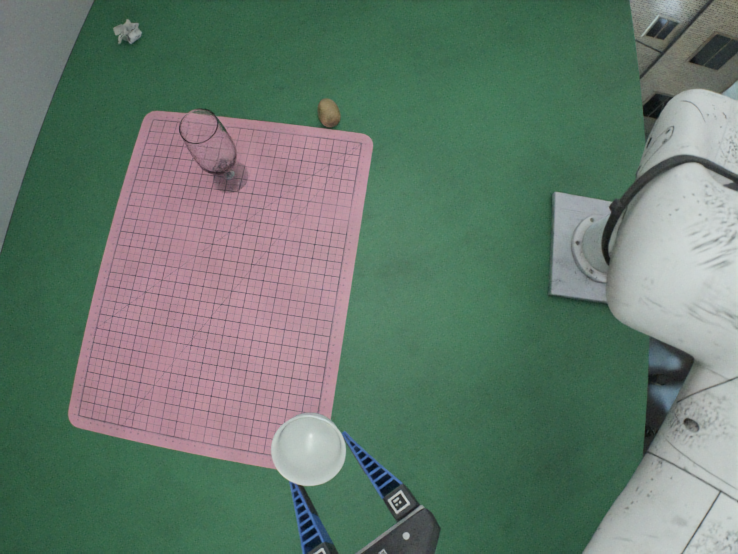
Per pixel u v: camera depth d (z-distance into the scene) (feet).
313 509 1.281
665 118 0.812
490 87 2.716
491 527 2.199
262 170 2.569
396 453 2.273
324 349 2.368
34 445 2.240
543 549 2.175
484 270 2.475
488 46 2.781
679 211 0.592
